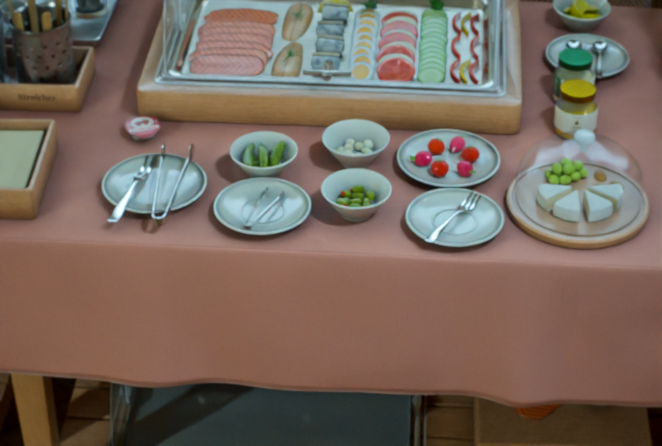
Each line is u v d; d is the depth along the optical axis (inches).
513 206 98.59
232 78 106.45
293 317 99.32
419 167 102.40
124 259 97.62
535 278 95.97
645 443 112.52
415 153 103.55
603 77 111.44
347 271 96.82
